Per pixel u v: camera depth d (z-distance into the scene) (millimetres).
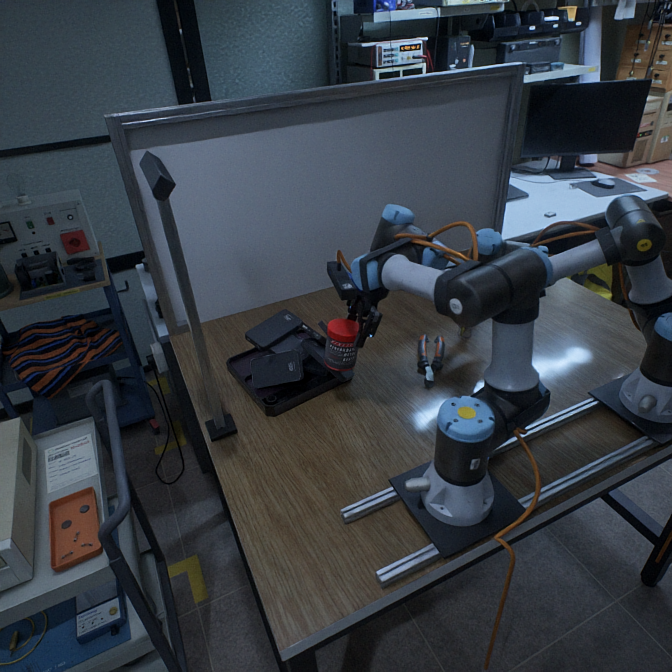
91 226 2094
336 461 1021
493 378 830
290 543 872
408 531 879
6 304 1725
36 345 2037
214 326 1474
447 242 1766
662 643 1459
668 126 2860
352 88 1316
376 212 1575
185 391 1809
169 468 2111
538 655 1450
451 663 1444
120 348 2079
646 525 1533
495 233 1091
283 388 1170
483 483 837
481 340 1346
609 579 1623
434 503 866
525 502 897
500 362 812
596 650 1453
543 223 2261
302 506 934
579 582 1620
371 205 1554
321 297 1585
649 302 1038
